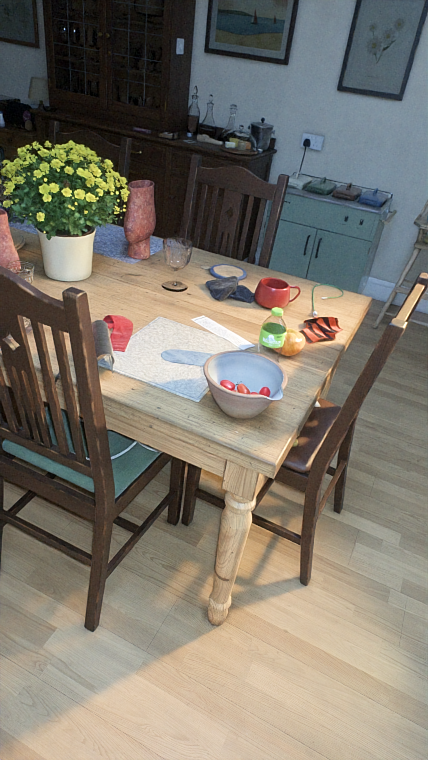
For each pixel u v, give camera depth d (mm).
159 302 1693
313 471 1505
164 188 3709
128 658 1480
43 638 1500
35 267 1806
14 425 1313
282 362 1464
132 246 1956
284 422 1231
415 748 1381
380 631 1641
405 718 1439
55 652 1471
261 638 1574
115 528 1848
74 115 3856
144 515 1912
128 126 3753
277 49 3422
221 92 3706
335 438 1416
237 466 1213
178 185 3649
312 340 1588
